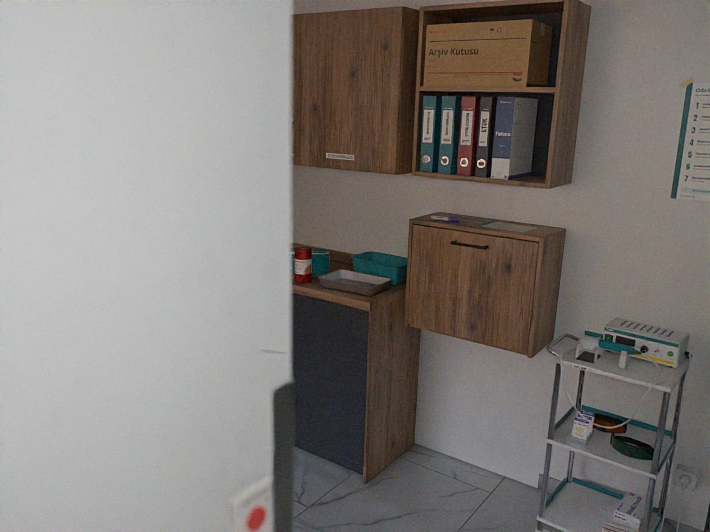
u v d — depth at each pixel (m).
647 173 2.445
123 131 0.675
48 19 0.591
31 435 0.648
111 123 0.662
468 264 2.662
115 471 0.742
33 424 0.647
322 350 2.944
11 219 0.594
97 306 0.685
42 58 0.592
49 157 0.614
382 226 3.204
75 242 0.651
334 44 2.779
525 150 2.597
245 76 0.803
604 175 2.538
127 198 0.693
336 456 3.123
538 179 2.553
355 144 2.817
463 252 2.665
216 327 0.836
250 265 0.869
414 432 3.309
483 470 3.114
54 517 0.686
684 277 2.441
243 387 0.900
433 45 2.573
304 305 2.955
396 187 3.112
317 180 3.389
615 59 2.433
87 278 0.669
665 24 2.315
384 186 3.151
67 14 0.605
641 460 2.300
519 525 2.710
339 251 3.385
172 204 0.744
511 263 2.550
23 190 0.599
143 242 0.719
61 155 0.623
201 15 0.732
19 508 0.650
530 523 2.725
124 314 0.715
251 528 0.935
